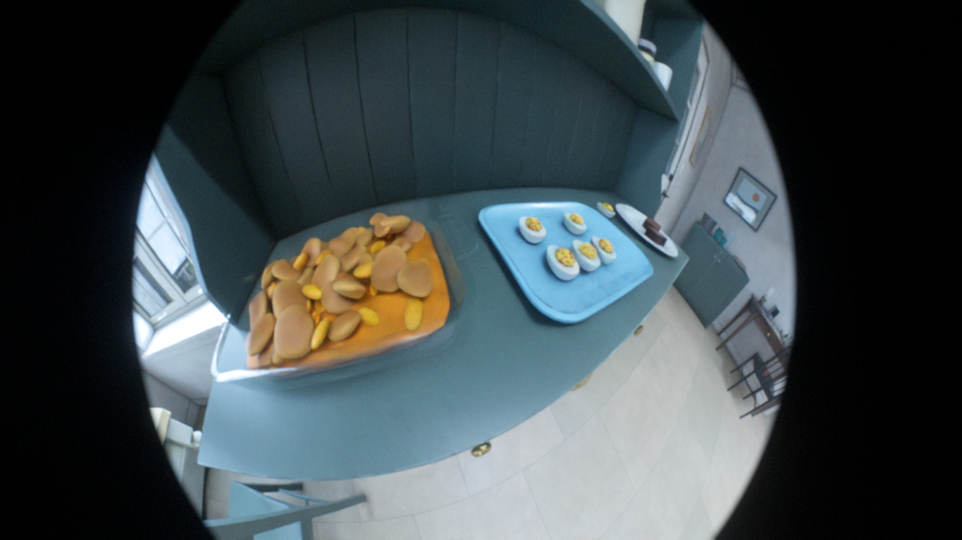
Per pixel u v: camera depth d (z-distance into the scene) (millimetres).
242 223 180
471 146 360
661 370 933
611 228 340
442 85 257
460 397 147
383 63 196
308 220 314
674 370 904
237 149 139
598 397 899
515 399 146
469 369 164
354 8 103
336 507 367
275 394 119
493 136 359
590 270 241
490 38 210
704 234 1024
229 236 149
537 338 185
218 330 309
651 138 363
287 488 389
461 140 345
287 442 95
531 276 238
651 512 346
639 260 276
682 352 992
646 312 206
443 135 326
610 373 991
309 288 143
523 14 151
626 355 1063
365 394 141
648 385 882
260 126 151
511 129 357
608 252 251
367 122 255
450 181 400
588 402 889
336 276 157
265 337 110
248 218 196
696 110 385
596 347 176
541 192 463
